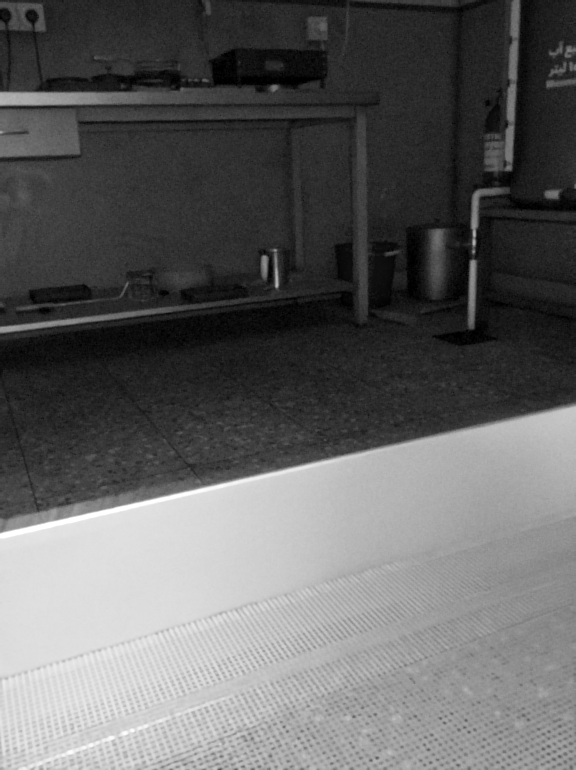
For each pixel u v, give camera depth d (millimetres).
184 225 2844
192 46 2687
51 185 2603
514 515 391
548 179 2052
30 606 287
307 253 3101
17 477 1429
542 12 1982
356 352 2266
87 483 1387
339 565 348
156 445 1565
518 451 380
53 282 2690
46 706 282
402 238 3284
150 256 2818
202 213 2863
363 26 2950
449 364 2087
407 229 3074
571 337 2334
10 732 272
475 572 350
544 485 395
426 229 2973
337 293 3199
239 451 1511
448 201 3338
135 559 301
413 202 3260
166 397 1897
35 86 2501
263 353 2304
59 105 1972
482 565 355
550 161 2040
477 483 373
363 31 2956
